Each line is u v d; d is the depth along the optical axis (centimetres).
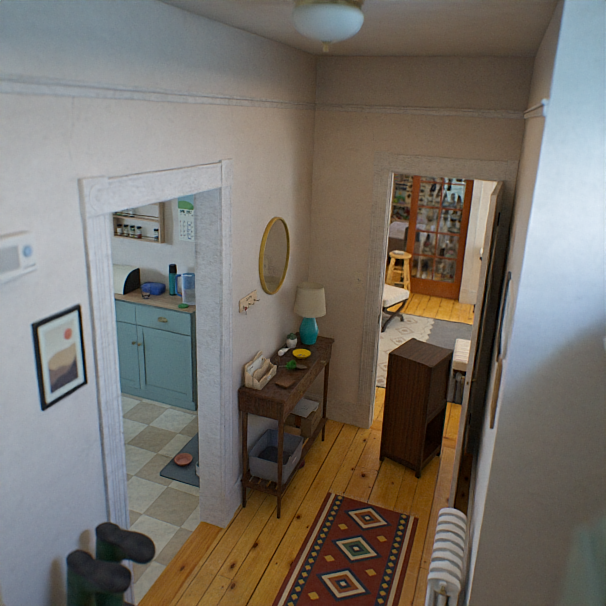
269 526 351.3
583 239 172.6
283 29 280.9
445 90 375.1
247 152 312.1
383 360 595.5
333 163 417.5
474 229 761.1
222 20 260.6
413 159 393.3
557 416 190.1
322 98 407.6
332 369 464.9
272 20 254.5
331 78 401.3
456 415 492.3
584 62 160.2
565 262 176.2
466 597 249.4
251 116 310.8
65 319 191.1
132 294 487.6
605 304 175.2
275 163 352.9
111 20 194.4
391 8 214.4
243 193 314.2
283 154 363.8
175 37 232.0
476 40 290.9
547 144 169.3
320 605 295.8
